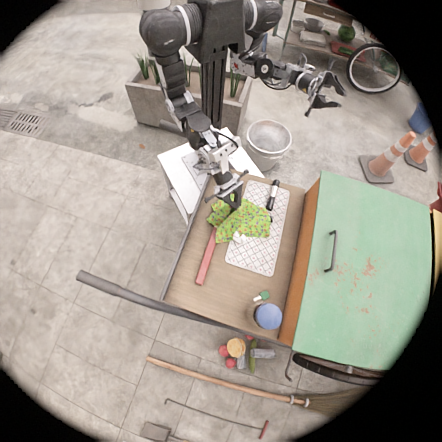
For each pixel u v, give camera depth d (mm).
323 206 685
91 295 1360
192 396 1117
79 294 1364
